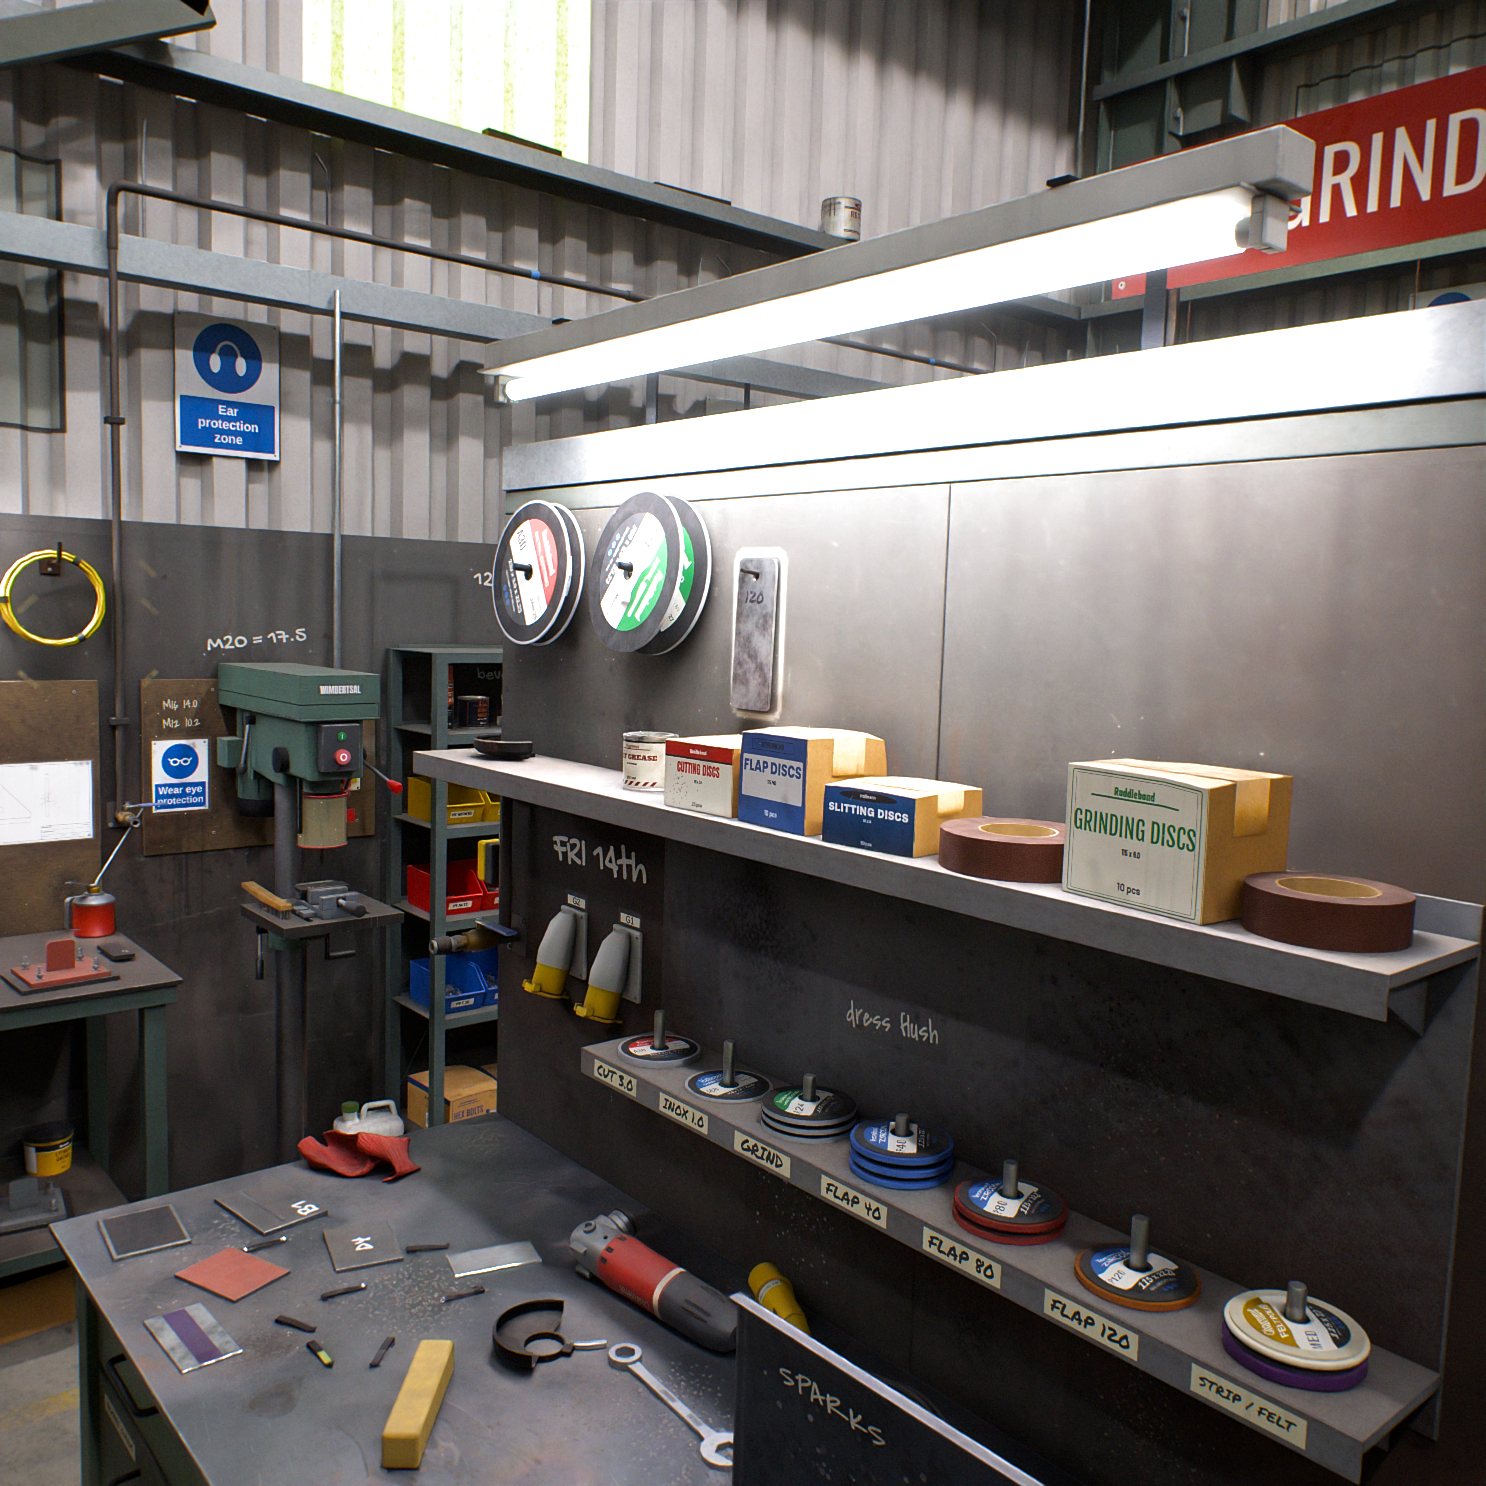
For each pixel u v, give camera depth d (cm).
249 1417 143.9
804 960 167.5
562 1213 194.3
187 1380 150.3
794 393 500.7
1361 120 111.7
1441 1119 107.8
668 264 478.9
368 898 355.5
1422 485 107.5
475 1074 415.6
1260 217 103.2
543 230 448.8
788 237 488.8
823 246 500.4
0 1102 342.9
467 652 383.9
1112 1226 132.8
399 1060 412.2
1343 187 113.1
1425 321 106.4
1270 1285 119.9
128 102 360.8
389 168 411.7
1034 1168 140.2
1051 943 137.5
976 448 143.4
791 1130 152.0
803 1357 110.0
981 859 124.5
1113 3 591.5
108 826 353.3
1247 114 554.5
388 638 400.6
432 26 413.9
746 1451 116.2
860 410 156.1
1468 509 104.9
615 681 199.0
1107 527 130.9
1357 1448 99.6
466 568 415.4
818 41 517.9
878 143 546.6
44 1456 271.2
